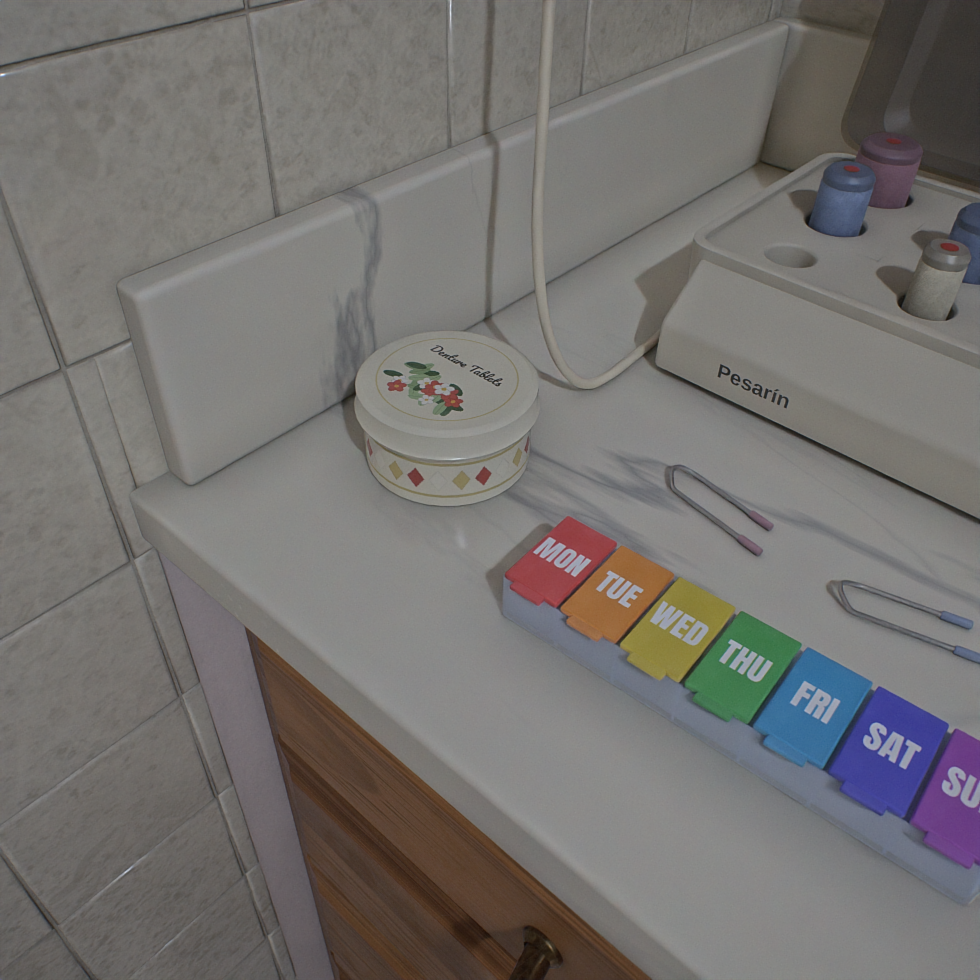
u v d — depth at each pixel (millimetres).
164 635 470
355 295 430
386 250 432
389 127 424
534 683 335
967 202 519
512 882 370
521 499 410
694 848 289
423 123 439
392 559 380
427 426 377
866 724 296
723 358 452
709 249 461
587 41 505
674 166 601
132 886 552
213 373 387
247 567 375
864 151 505
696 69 566
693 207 640
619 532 396
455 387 398
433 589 369
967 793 278
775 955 266
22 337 336
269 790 632
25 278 327
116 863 529
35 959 514
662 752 315
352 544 386
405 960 579
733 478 424
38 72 298
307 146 393
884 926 273
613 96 517
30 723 428
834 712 299
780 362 436
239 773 593
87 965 556
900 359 413
